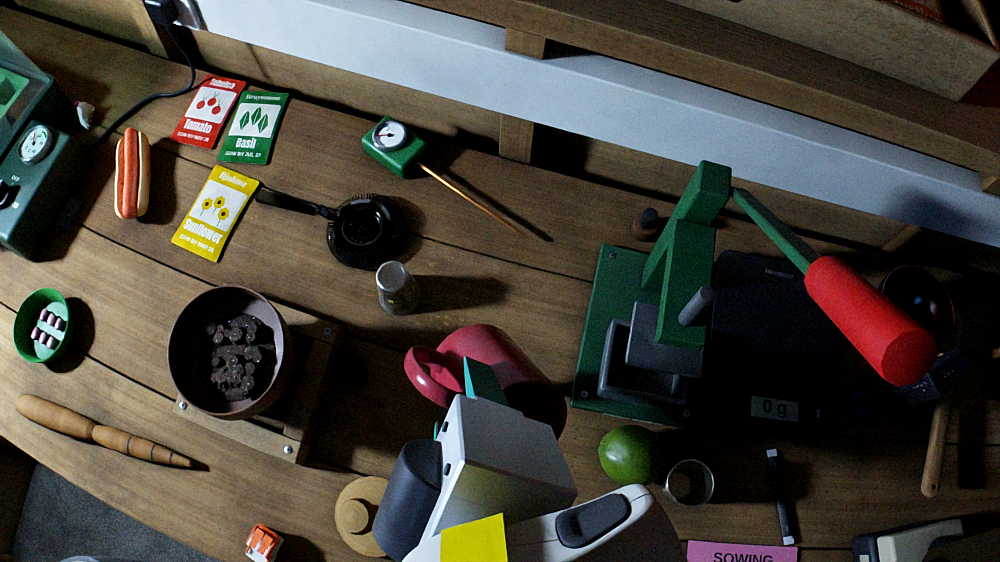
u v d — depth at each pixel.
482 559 0.167
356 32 0.544
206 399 0.366
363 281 0.558
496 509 0.219
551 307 0.621
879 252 0.895
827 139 0.641
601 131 0.647
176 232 0.489
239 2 0.510
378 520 0.219
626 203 0.731
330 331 0.489
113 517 0.751
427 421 0.504
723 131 0.629
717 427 0.603
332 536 0.405
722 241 0.746
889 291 0.749
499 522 0.187
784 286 0.716
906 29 0.293
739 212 0.842
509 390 0.464
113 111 0.521
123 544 0.730
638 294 0.653
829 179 0.682
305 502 0.412
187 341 0.383
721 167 0.503
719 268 0.701
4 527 0.543
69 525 0.674
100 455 0.333
